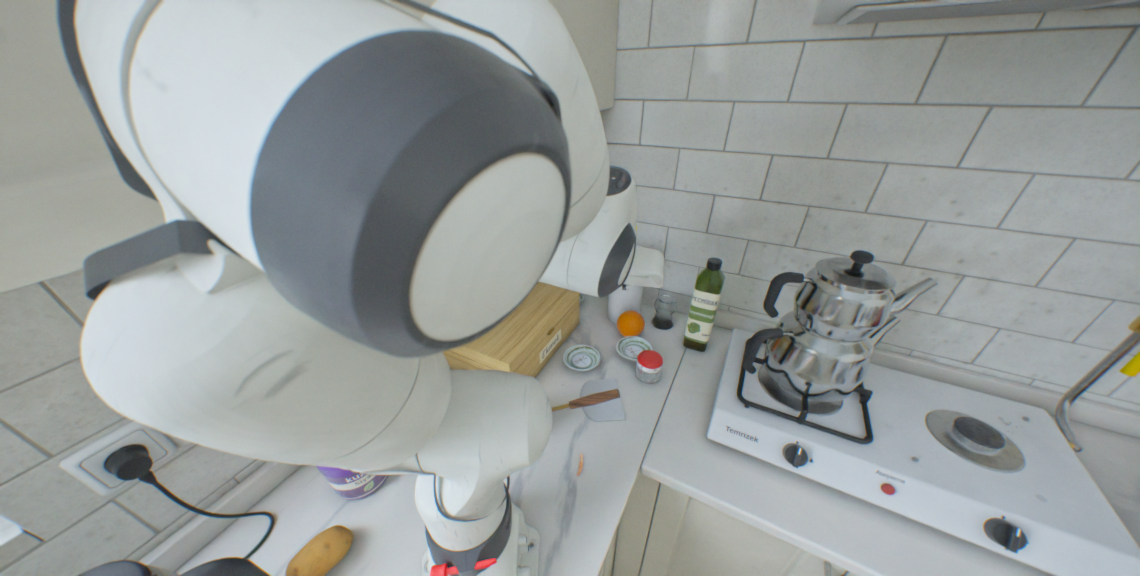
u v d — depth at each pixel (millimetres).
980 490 565
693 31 749
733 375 782
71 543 480
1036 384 765
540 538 594
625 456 712
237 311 133
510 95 94
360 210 77
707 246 962
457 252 91
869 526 594
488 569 474
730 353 840
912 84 637
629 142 925
